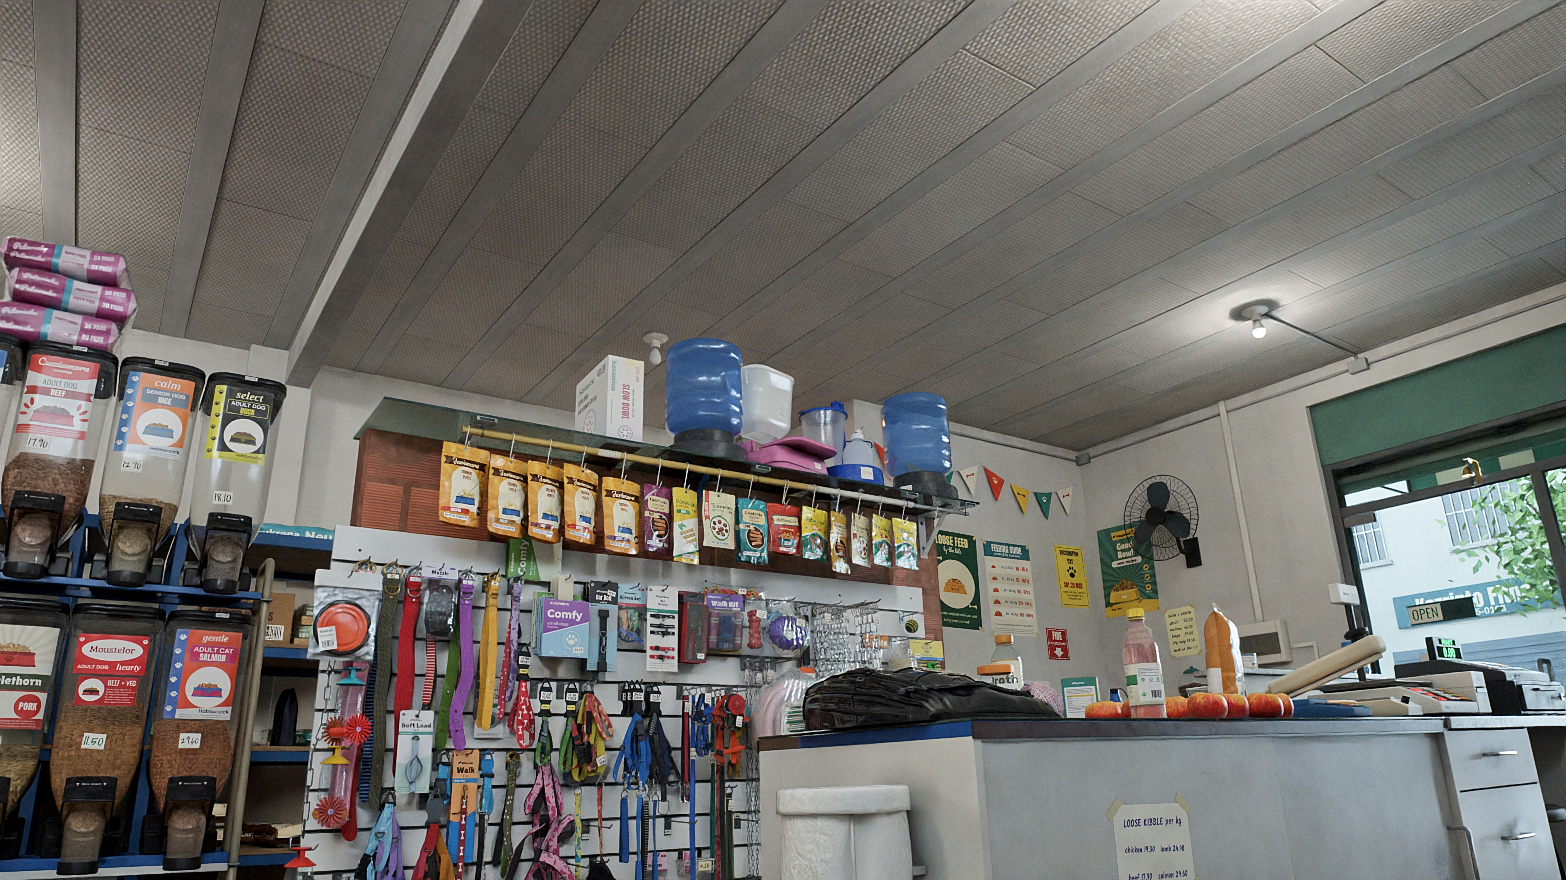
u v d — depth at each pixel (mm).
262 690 4507
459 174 3610
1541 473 4668
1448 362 5087
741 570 3422
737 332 4972
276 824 3865
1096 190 3837
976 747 1496
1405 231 4187
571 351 5128
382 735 2544
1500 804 2475
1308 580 5491
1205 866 1735
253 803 4358
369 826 2535
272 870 4413
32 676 2451
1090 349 5293
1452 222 4122
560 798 2806
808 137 3469
